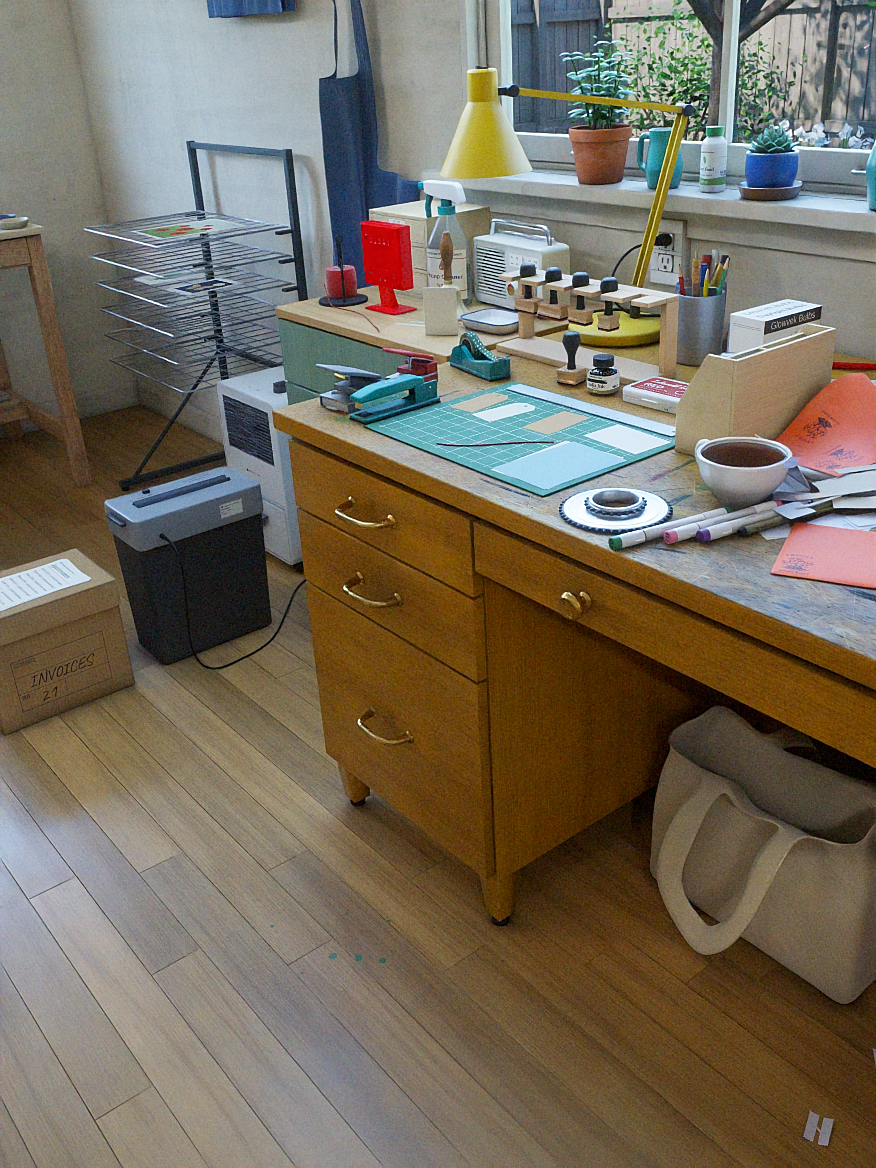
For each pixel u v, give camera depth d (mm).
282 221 3091
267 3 2716
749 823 1644
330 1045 1550
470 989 1626
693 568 1141
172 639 2494
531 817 1673
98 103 3776
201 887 1852
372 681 1740
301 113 2852
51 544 3156
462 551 1428
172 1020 1605
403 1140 1412
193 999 1638
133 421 4130
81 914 1810
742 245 1932
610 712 1713
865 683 980
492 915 1731
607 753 1743
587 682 1652
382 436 1559
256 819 2004
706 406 1382
